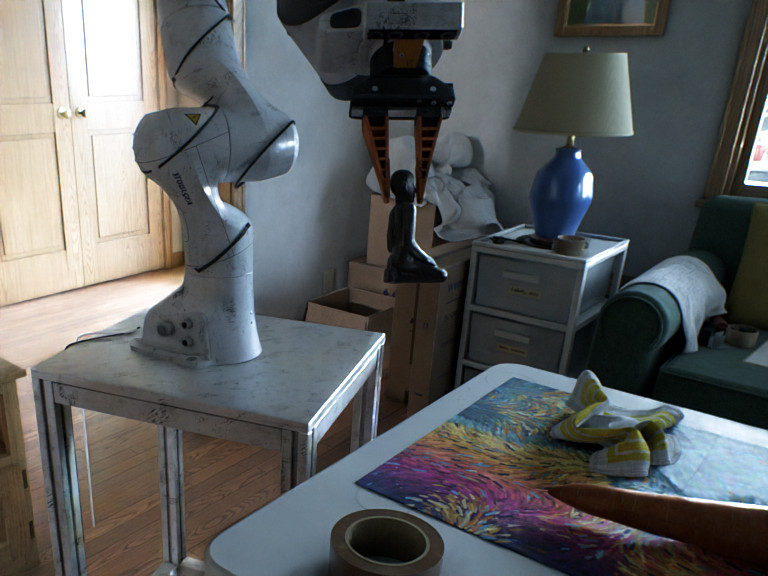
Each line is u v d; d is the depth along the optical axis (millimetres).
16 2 3506
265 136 1095
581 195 2313
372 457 969
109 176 4175
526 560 773
